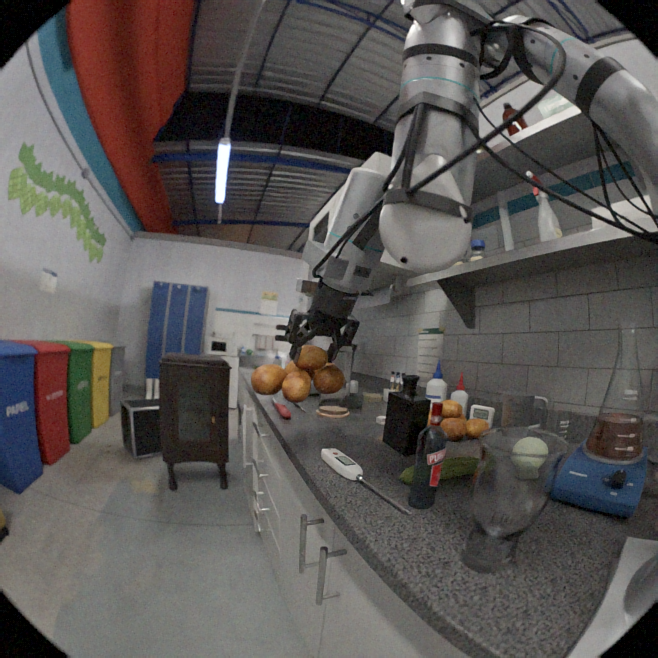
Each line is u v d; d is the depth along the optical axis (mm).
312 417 772
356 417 808
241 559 900
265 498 909
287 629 501
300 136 4235
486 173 657
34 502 524
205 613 488
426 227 239
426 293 1106
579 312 496
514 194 682
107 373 2238
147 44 1139
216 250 4324
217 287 4329
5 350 621
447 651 92
